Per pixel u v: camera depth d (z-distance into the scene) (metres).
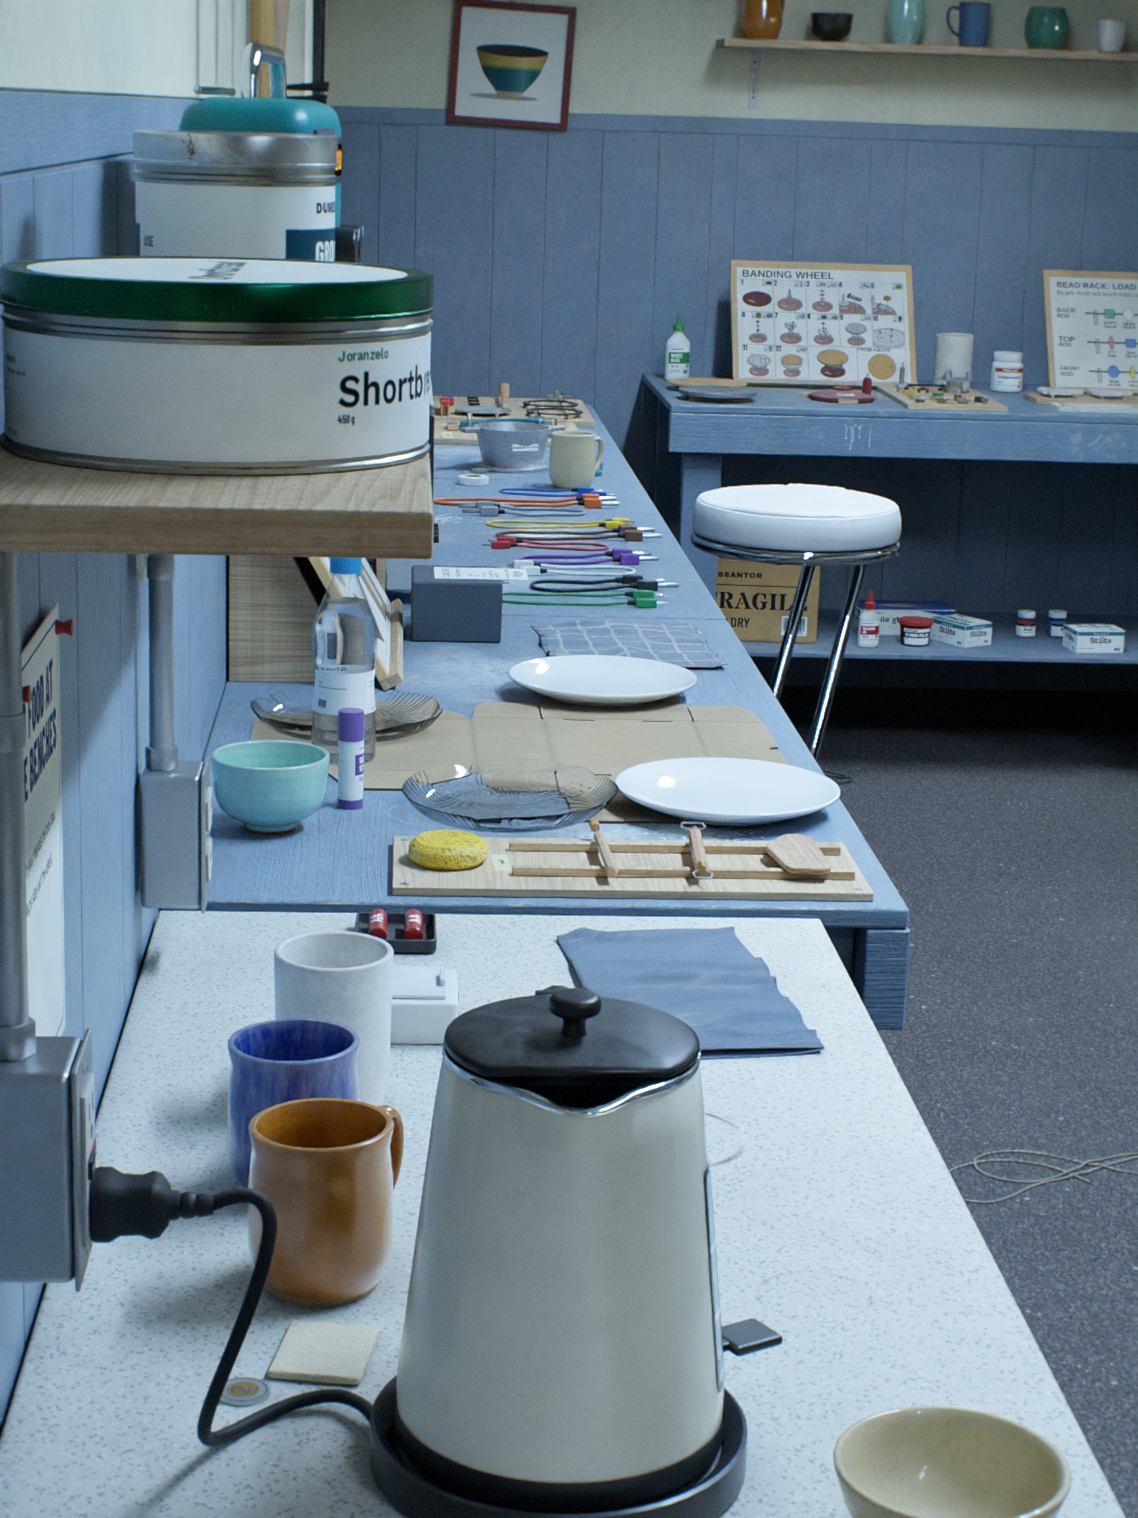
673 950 2.012
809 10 6.350
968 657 6.107
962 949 4.967
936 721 6.797
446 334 6.492
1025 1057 4.399
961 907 5.234
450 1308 1.174
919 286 6.529
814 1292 1.437
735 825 2.369
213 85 2.564
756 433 5.872
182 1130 1.636
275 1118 1.430
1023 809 6.001
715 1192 1.567
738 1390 1.323
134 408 1.074
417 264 6.446
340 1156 1.375
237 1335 1.195
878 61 6.389
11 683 1.122
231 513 0.996
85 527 0.994
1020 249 6.521
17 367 1.111
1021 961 4.906
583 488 4.422
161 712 1.901
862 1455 1.187
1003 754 6.521
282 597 2.890
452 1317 1.174
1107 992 4.744
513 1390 1.160
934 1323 1.404
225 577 2.879
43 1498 1.198
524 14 6.305
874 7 6.357
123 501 1.002
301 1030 1.569
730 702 2.883
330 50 6.309
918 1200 1.564
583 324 6.505
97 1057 1.684
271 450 1.081
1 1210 1.159
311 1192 1.378
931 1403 1.315
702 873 2.163
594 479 4.607
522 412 5.494
